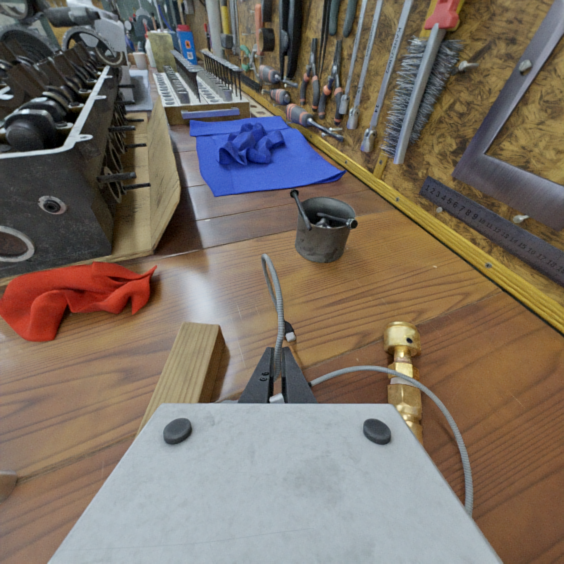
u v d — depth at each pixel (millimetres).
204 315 244
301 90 561
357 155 458
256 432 53
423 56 266
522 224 250
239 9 822
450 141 295
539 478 163
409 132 314
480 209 282
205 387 174
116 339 223
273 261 302
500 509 152
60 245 261
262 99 829
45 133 229
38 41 537
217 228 345
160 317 241
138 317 240
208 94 733
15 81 237
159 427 55
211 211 375
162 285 269
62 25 533
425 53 263
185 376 171
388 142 345
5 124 217
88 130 267
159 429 54
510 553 139
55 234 251
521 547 141
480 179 272
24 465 159
